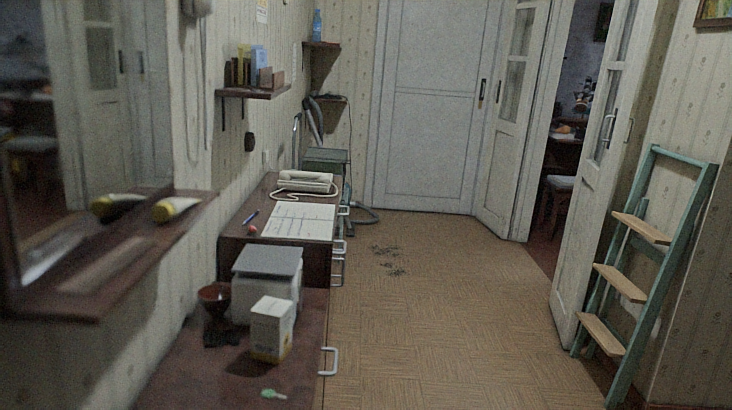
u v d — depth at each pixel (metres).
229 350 1.085
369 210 3.924
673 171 1.878
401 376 2.058
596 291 2.172
